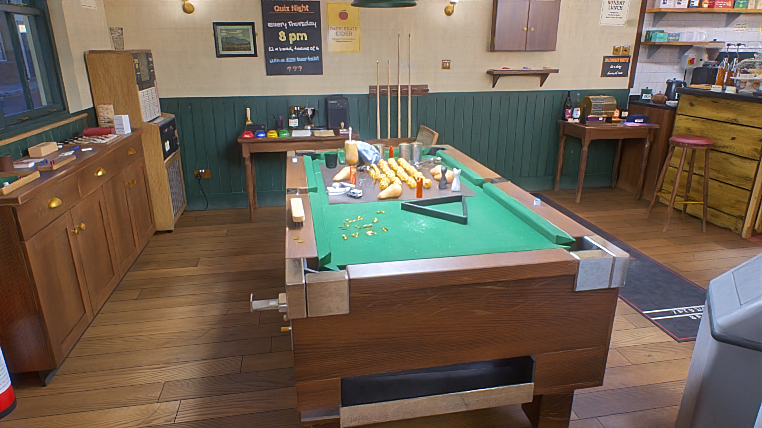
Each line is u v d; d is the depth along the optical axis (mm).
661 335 2548
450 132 4750
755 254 3534
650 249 3627
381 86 4454
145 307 2840
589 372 1690
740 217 3857
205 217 4341
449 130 4742
